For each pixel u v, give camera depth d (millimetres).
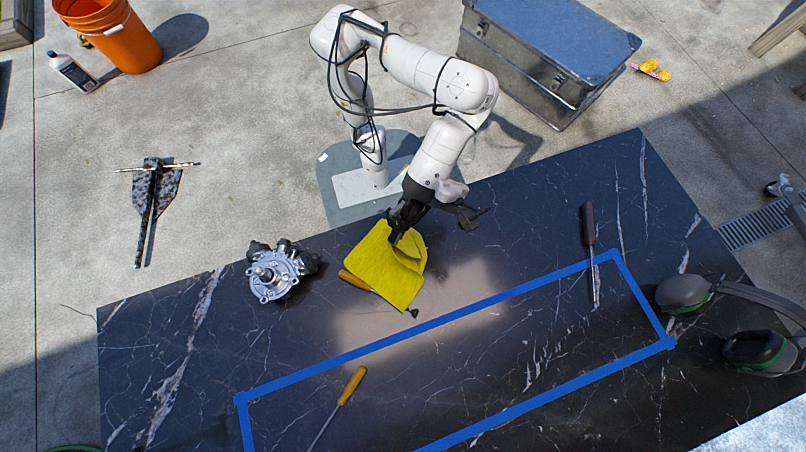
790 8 2176
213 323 748
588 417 688
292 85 1910
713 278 795
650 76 1959
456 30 2077
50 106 1841
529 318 758
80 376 1361
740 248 1581
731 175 1726
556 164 903
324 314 757
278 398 695
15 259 1532
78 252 1547
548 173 893
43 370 1368
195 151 1747
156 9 2118
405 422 682
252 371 713
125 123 1805
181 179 1687
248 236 1583
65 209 1623
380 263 782
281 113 1839
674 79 1952
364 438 671
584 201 864
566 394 703
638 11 2153
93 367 1374
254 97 1876
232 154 1742
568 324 754
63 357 1386
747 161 1757
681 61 2003
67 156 1729
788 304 570
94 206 1630
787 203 1671
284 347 731
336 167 1378
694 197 1679
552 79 1601
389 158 1396
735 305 773
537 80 1689
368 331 745
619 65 1549
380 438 672
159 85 1900
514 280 789
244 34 2048
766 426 1321
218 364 718
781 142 1802
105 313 753
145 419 680
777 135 1818
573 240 826
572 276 794
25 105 1842
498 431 678
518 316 759
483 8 1650
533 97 1780
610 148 923
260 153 1746
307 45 2020
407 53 559
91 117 1817
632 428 682
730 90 1927
